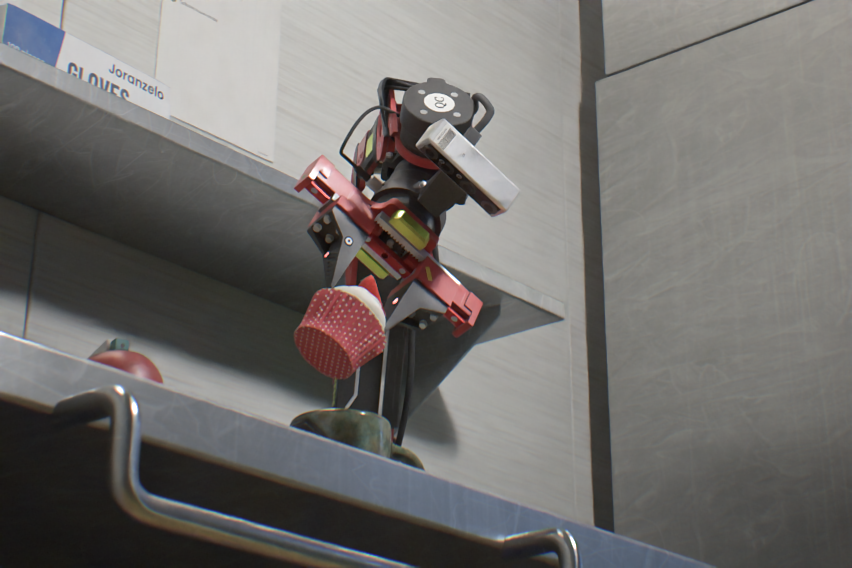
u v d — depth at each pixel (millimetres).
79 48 1913
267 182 1971
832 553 2363
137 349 2086
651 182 2793
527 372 2660
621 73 2918
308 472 1203
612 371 2706
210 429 1147
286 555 1080
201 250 2130
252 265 2170
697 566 1530
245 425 1172
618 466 2635
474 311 1510
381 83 1588
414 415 2431
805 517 2408
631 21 2946
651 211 2772
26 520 1268
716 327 2614
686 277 2682
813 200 2587
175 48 2289
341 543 1324
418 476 1288
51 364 1065
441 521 1292
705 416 2569
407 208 1495
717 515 2496
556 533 1313
